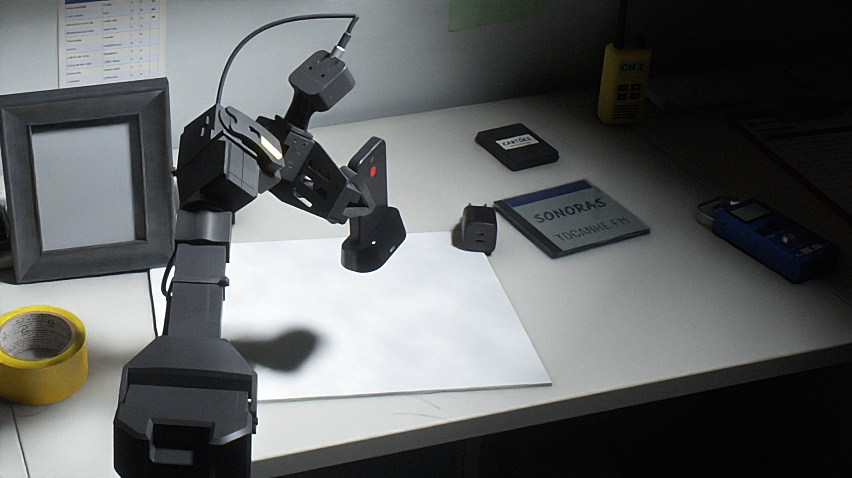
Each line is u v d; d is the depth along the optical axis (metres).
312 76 1.254
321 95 1.237
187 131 1.222
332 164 1.237
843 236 1.618
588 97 1.957
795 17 2.051
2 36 1.762
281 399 1.385
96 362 1.454
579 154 1.812
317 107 1.247
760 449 1.868
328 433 1.342
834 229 1.632
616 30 1.838
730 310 1.497
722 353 1.431
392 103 1.944
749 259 1.583
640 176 1.757
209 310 1.054
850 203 1.675
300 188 1.258
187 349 1.019
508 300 1.520
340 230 1.667
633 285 1.545
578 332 1.471
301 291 1.549
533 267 1.583
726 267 1.570
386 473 1.392
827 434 1.731
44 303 1.553
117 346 1.477
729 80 1.955
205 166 1.155
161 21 1.805
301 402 1.385
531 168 1.784
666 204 1.695
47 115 1.508
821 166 1.757
